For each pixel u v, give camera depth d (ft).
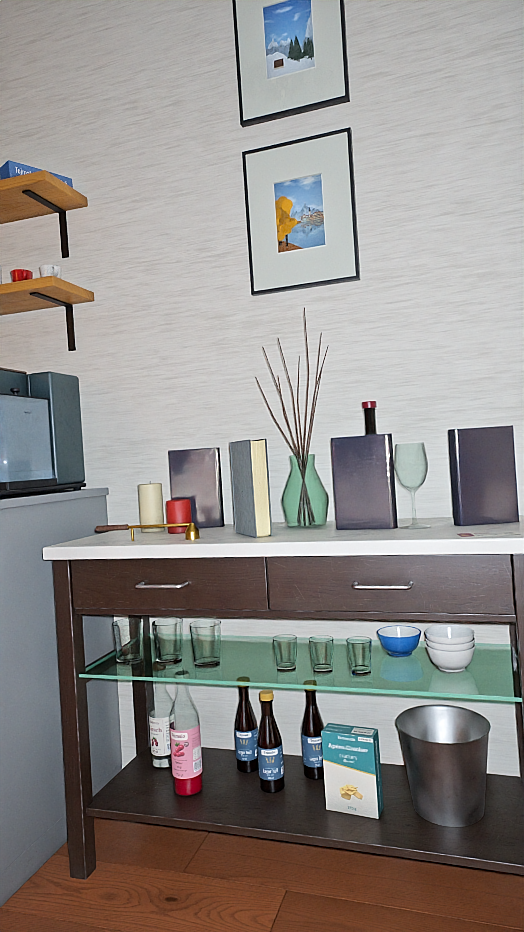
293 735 5.760
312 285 5.550
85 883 4.876
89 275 6.312
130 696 6.272
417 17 5.295
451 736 4.905
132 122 6.126
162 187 6.044
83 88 6.282
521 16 5.054
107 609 4.861
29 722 5.066
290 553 4.297
